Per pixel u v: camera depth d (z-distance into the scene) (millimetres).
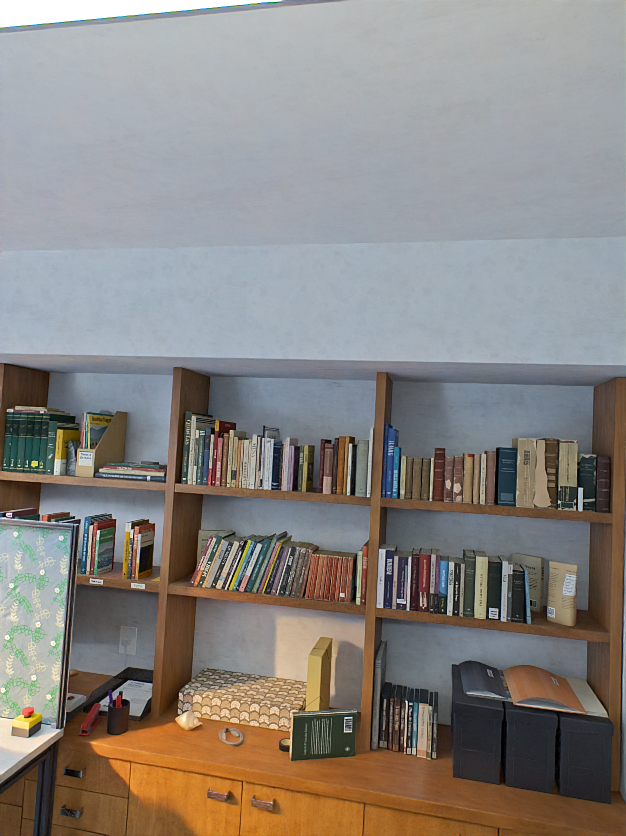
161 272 2199
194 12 159
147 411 2809
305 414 2645
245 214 1843
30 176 1655
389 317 2008
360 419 2591
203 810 2068
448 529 2484
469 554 2222
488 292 1944
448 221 1816
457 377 2334
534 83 1131
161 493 2768
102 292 2246
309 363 2155
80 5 159
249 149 1436
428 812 1892
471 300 1954
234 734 2248
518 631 2112
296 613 2597
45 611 2163
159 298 2194
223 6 157
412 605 2198
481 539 2453
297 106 1245
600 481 2100
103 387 2866
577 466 2131
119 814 2132
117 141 1432
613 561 2057
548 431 2424
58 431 2578
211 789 2066
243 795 2041
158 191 1707
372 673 2206
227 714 2350
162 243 2156
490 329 1935
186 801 2082
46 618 2160
